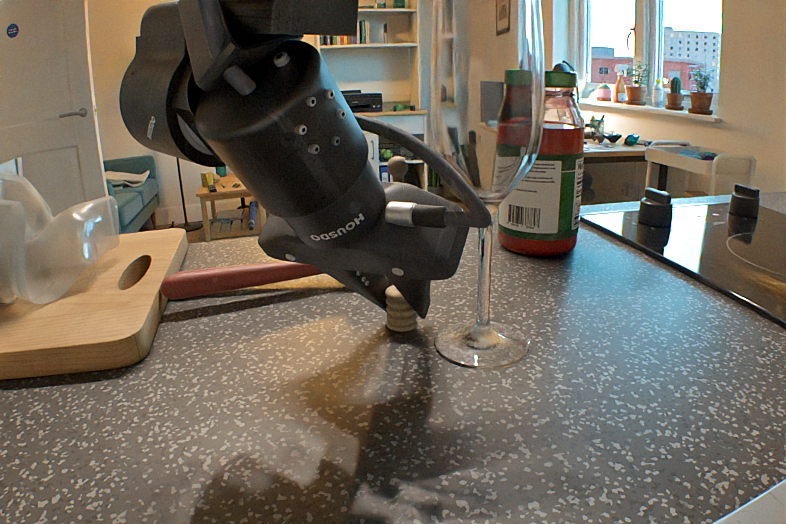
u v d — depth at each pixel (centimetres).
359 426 23.9
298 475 20.7
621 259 43.9
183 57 19.5
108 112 364.1
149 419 24.2
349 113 20.5
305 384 27.4
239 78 17.7
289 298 38.2
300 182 19.6
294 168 19.0
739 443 20.6
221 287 36.5
